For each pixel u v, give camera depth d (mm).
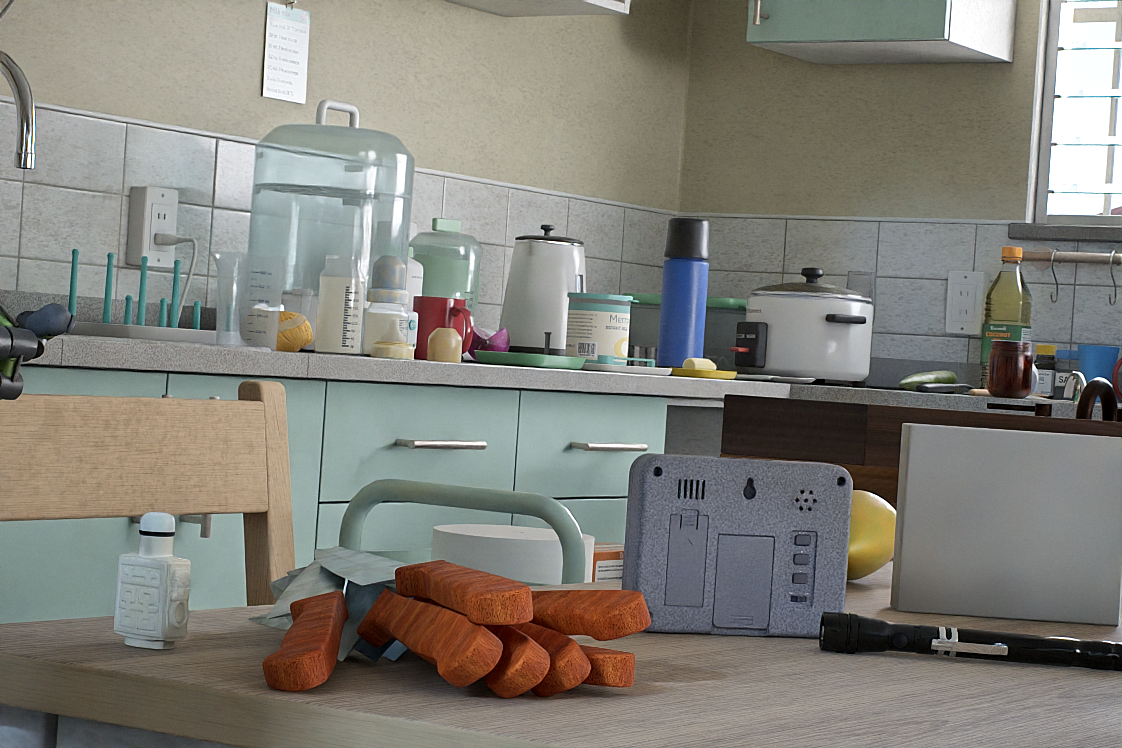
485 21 4431
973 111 4679
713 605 1423
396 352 3399
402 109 4243
